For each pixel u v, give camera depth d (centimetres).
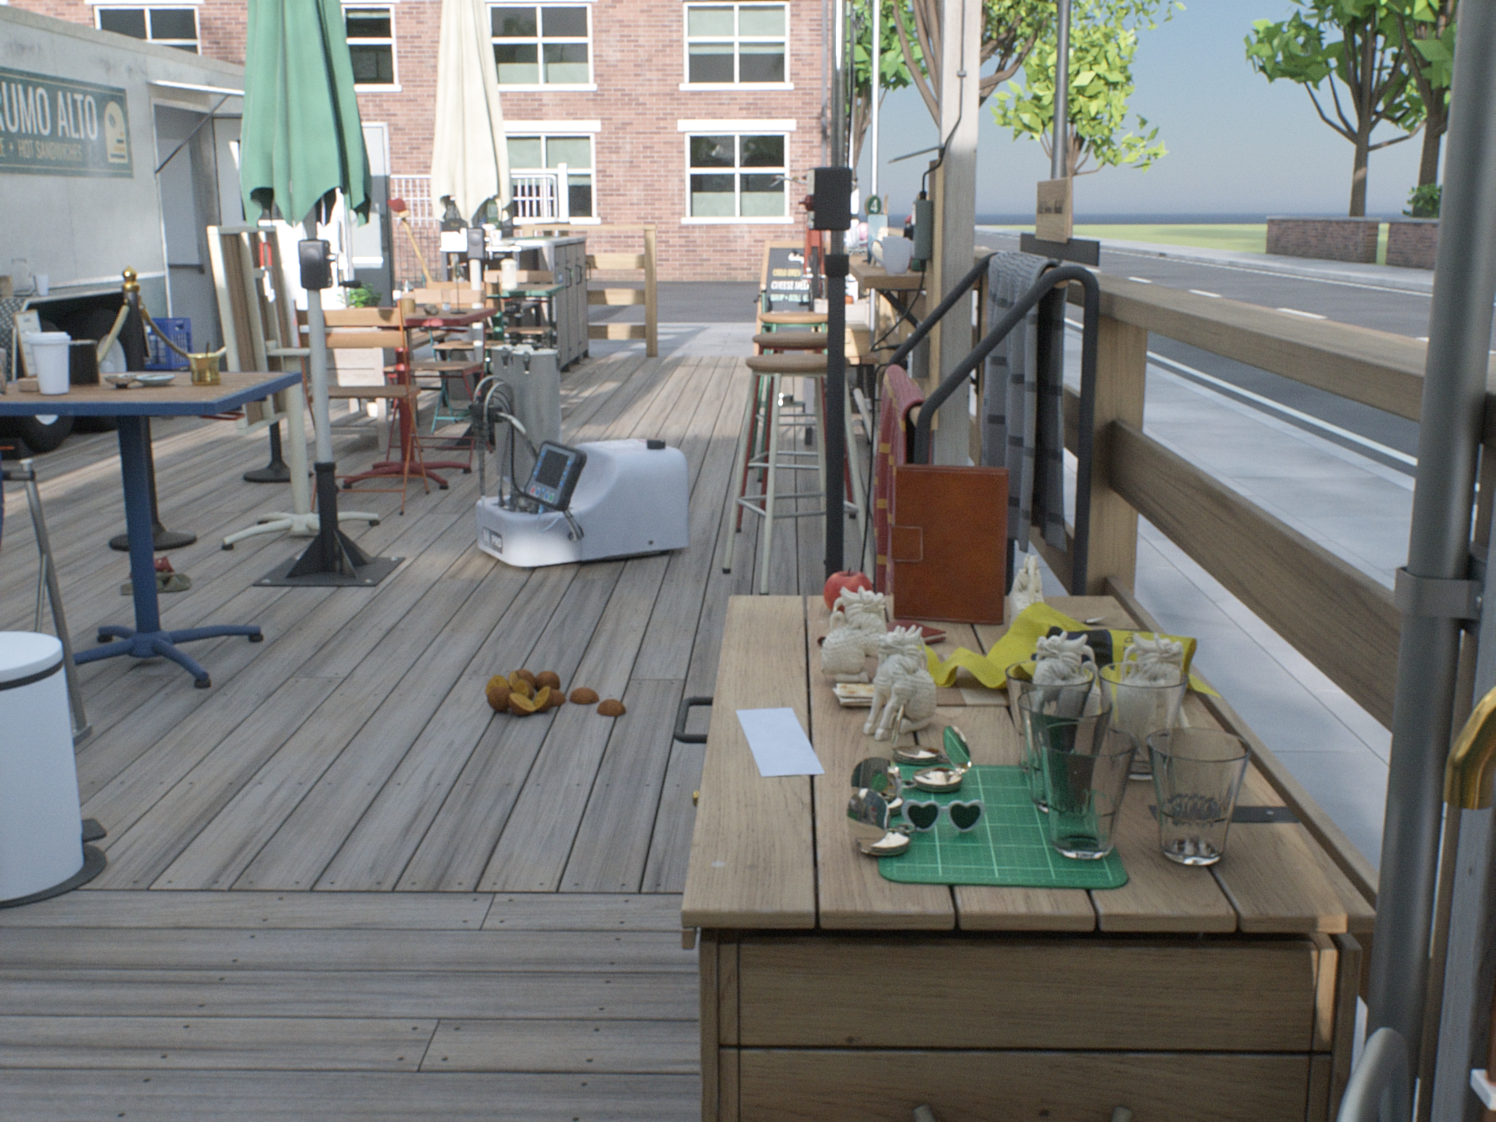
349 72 478.0
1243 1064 136.5
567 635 439.6
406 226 951.1
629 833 300.3
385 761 339.9
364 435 828.2
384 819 307.8
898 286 425.6
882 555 305.5
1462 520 113.3
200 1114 207.9
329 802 316.6
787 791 158.8
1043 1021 136.1
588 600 478.7
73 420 797.2
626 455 529.2
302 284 491.9
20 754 266.2
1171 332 206.1
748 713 183.2
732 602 234.9
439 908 268.5
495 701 369.2
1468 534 113.9
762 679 196.5
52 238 830.5
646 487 529.2
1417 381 125.5
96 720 367.9
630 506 527.5
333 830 302.3
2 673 261.9
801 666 202.1
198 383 399.0
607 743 353.9
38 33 815.1
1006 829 148.3
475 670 406.5
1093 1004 135.6
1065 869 139.3
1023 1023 136.2
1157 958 134.5
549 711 373.3
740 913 132.2
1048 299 266.2
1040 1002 135.7
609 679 398.3
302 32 468.4
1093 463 271.5
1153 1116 137.9
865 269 464.3
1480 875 103.4
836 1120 138.7
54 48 832.8
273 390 407.1
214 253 515.9
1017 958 134.9
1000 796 156.6
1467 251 109.1
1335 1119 136.8
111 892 275.4
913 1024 136.5
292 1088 213.9
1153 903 133.1
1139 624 248.3
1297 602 171.3
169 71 986.7
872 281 425.5
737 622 223.6
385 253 1189.8
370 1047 224.2
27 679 265.3
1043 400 268.3
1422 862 119.0
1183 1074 136.9
